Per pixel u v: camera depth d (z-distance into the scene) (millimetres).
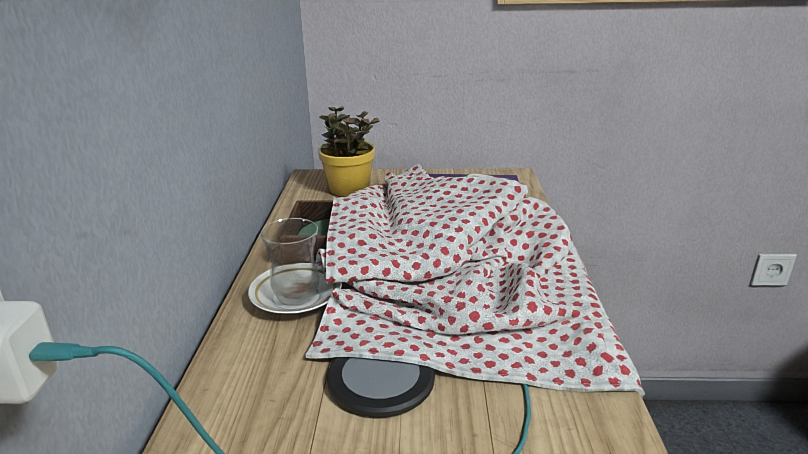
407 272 669
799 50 1188
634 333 1507
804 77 1212
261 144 894
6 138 344
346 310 633
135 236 499
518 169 1034
